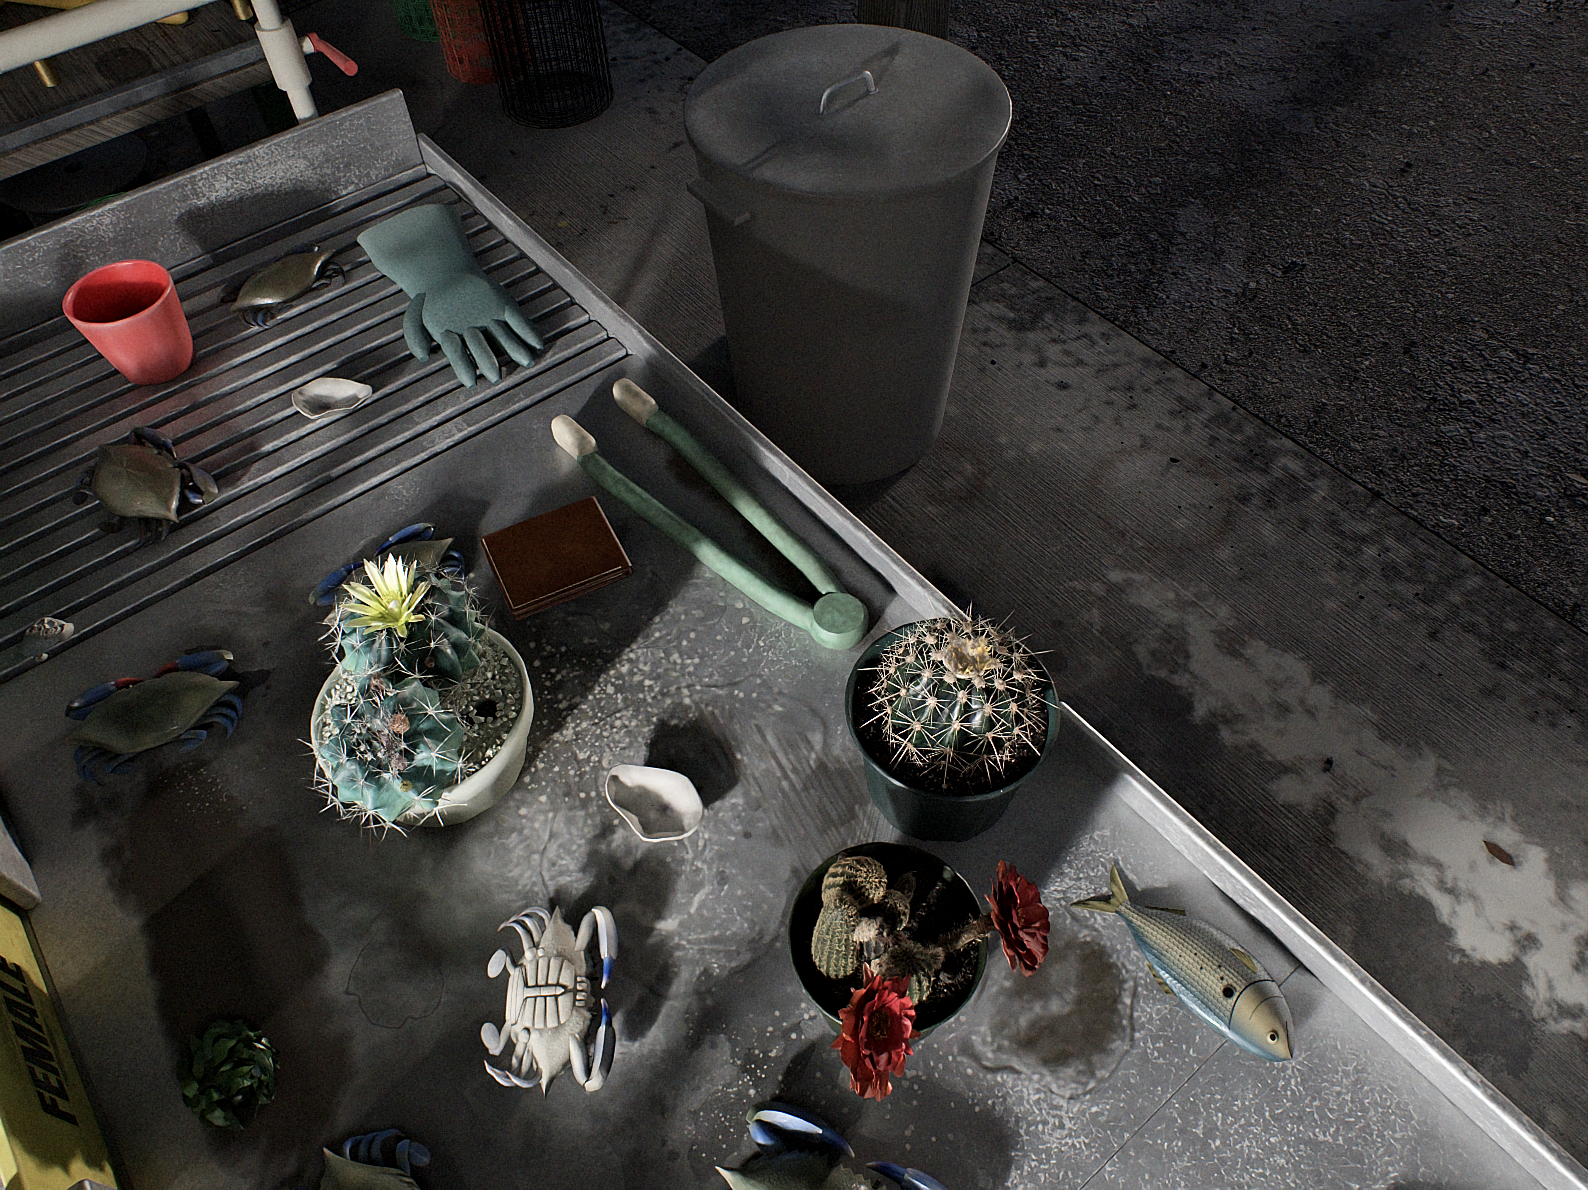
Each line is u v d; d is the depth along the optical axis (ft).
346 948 2.667
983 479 7.351
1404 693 6.277
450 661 2.594
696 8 11.437
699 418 3.735
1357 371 7.889
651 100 10.357
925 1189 2.252
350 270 4.331
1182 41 10.780
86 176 7.007
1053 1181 2.324
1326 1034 2.487
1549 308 8.255
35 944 2.694
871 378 6.537
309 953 2.660
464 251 4.230
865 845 2.444
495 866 2.786
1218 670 6.404
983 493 7.277
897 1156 2.362
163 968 2.646
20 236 3.926
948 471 7.403
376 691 2.469
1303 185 9.276
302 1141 2.407
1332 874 5.644
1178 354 8.043
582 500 3.421
